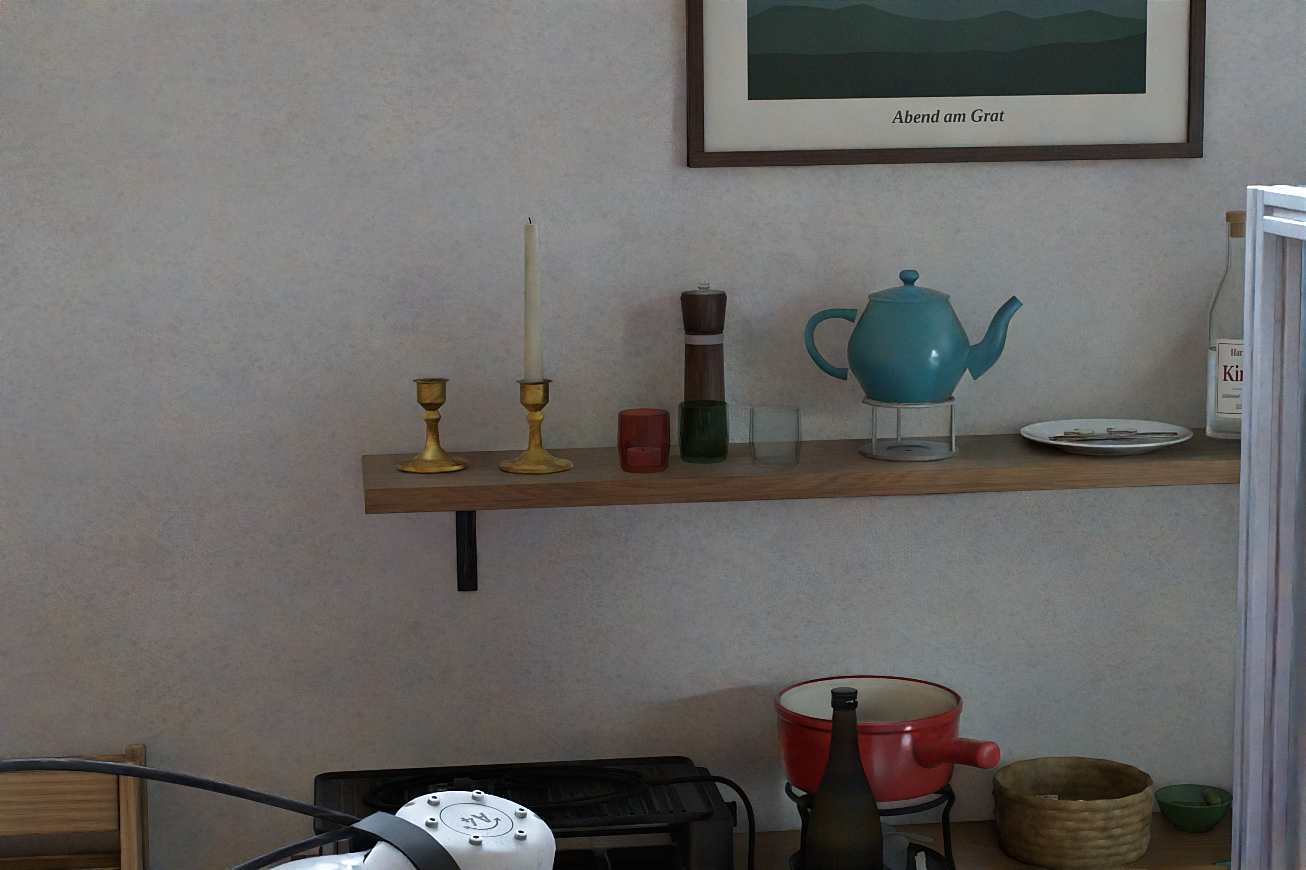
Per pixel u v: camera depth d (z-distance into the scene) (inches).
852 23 118.28
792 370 121.06
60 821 116.92
